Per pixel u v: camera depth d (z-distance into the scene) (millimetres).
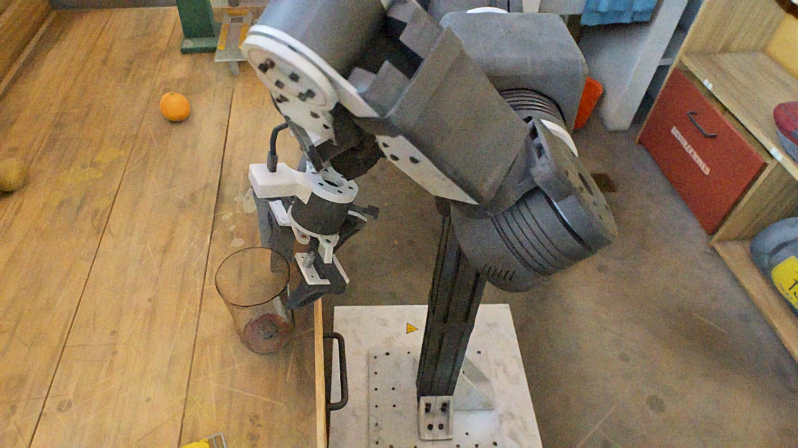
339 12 255
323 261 512
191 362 607
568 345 1643
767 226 1880
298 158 860
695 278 1842
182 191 799
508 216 363
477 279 688
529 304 1746
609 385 1554
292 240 598
